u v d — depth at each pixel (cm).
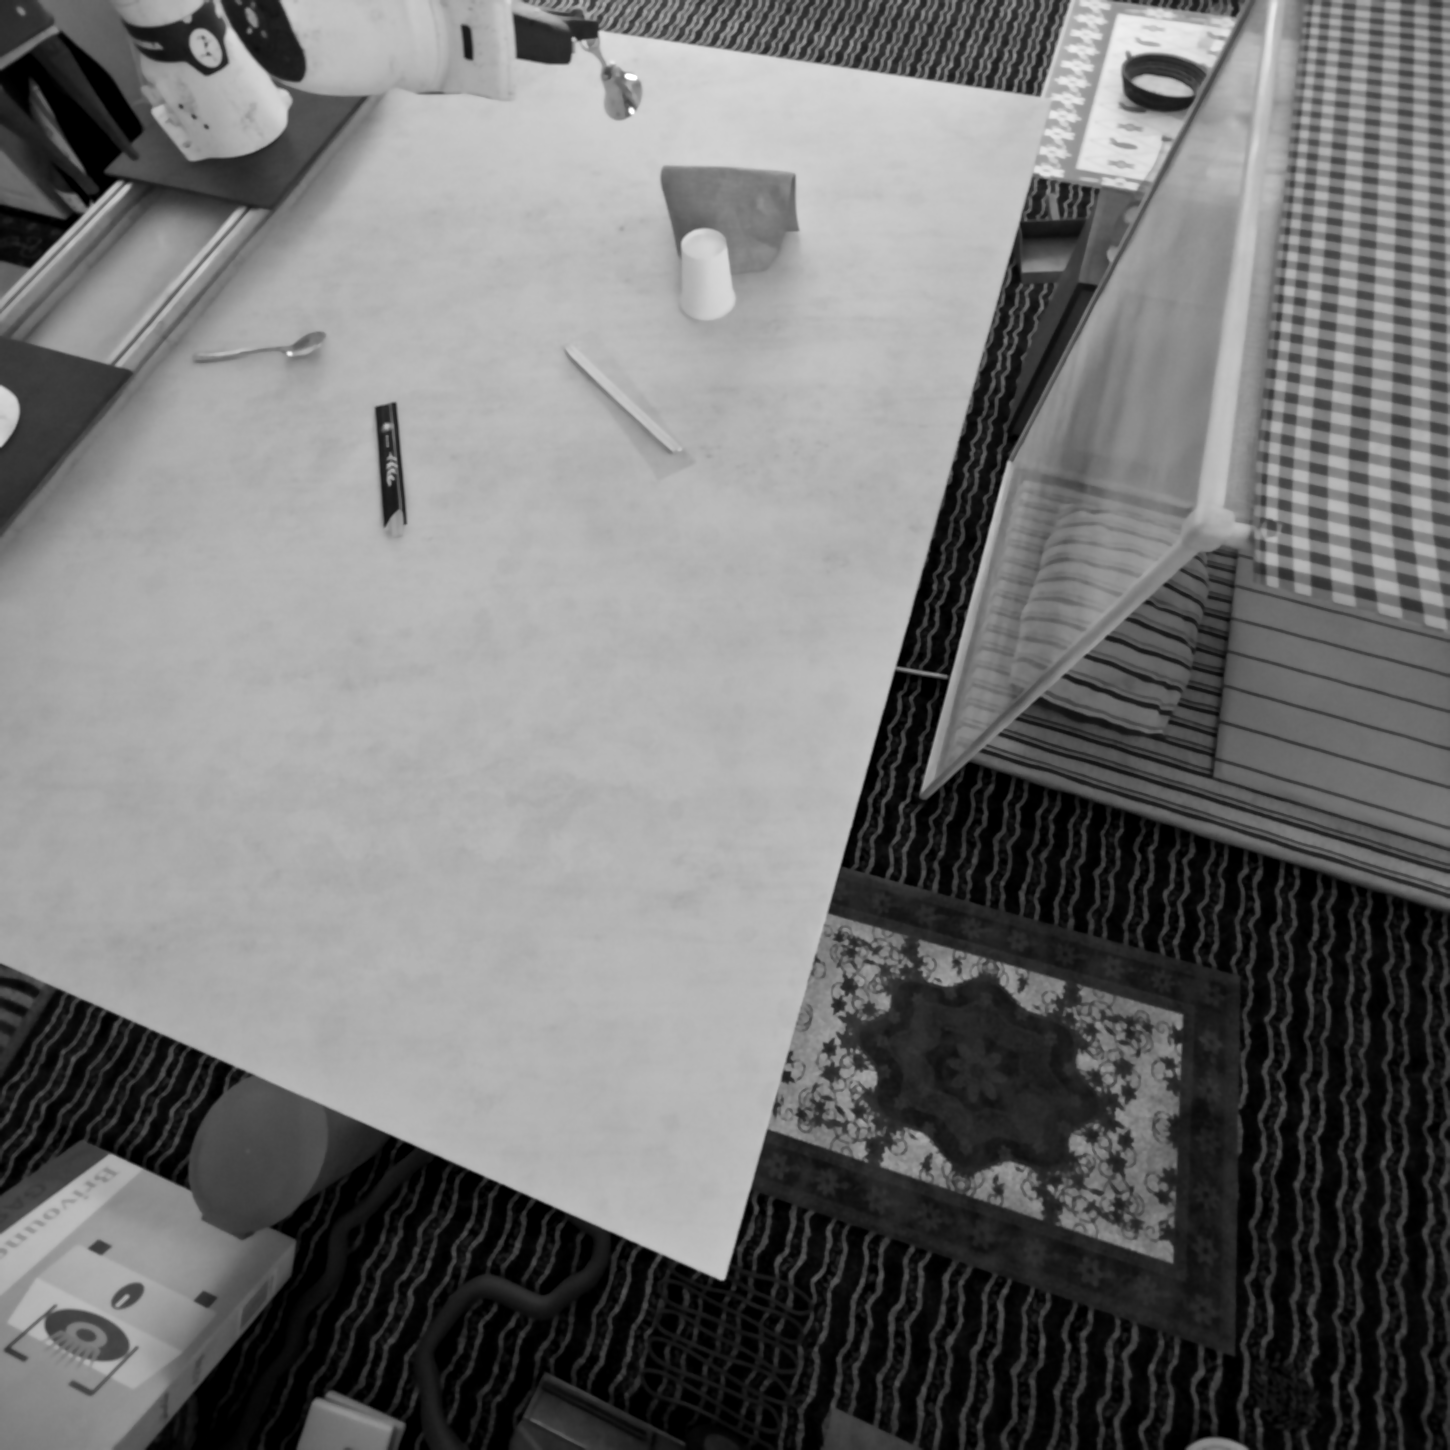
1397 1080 124.1
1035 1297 114.7
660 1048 57.1
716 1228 52.4
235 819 65.8
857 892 139.2
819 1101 125.9
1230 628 151.0
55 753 69.1
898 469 77.9
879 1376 111.8
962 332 85.2
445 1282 118.6
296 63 49.5
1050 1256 116.2
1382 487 54.6
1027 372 170.5
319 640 72.7
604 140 102.0
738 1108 55.3
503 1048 57.6
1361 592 50.2
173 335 89.0
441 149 102.7
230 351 88.1
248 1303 109.3
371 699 69.9
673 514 76.8
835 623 71.0
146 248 97.0
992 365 189.8
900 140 99.3
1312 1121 122.3
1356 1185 118.6
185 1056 133.4
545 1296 116.0
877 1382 111.5
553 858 63.3
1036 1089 125.3
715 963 59.4
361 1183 124.5
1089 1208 118.5
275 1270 114.2
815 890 61.3
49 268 91.6
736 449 79.8
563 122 104.0
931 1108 124.8
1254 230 65.5
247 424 84.2
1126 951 133.2
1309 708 143.5
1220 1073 125.1
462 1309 114.8
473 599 73.8
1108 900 137.3
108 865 64.6
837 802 64.2
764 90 104.9
